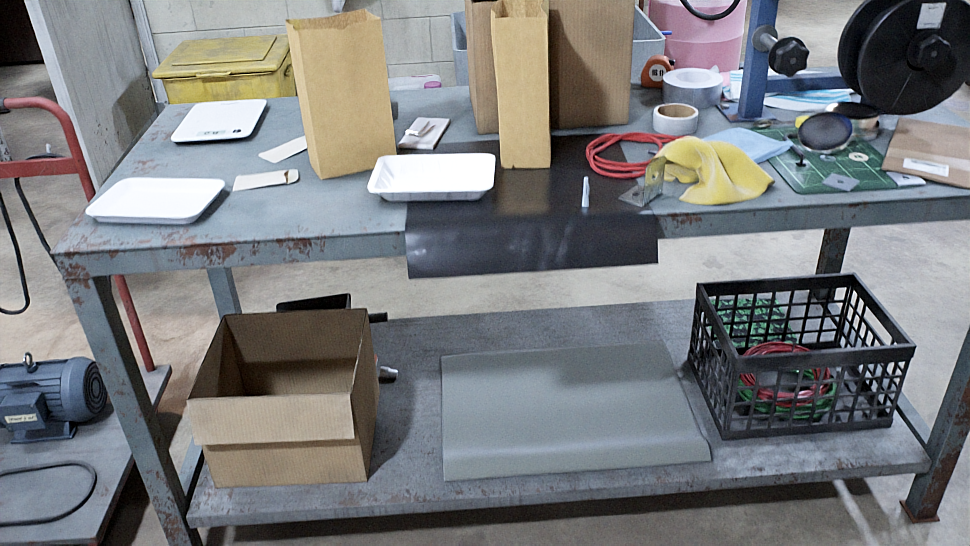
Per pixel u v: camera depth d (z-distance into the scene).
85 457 1.898
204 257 1.319
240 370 1.926
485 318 2.230
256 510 1.670
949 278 2.641
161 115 1.816
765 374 1.966
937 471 1.719
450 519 1.869
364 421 1.726
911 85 1.511
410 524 1.860
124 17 3.241
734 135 1.575
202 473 1.766
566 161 1.509
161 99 3.535
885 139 1.543
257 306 2.664
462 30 3.399
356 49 1.382
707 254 2.832
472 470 1.718
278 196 1.432
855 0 5.763
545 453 1.743
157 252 1.308
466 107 1.776
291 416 1.597
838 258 2.175
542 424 1.850
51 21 2.589
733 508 1.861
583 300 2.618
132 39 3.313
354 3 3.375
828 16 5.419
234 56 3.084
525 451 1.758
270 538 1.840
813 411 1.757
